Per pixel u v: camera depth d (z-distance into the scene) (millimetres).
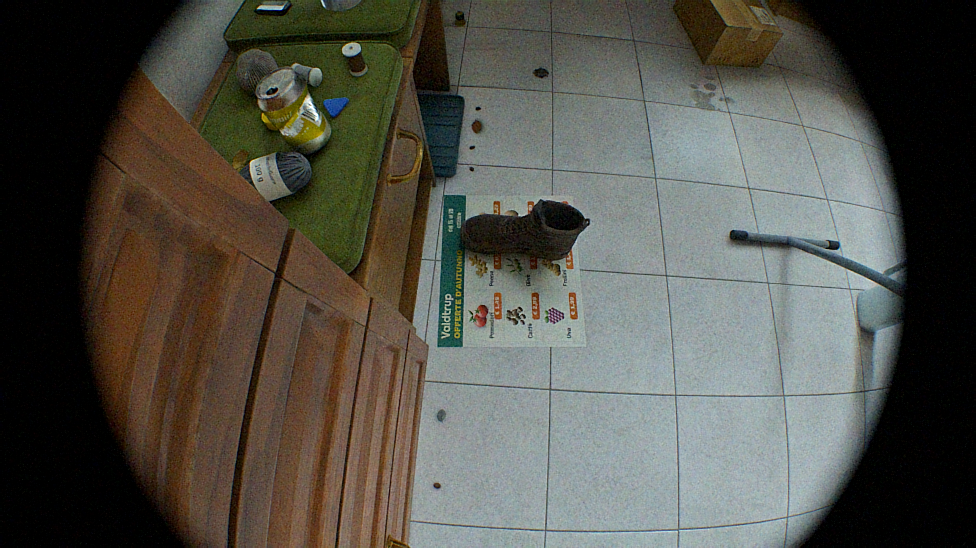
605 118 1092
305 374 253
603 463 775
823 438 785
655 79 1157
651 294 906
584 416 808
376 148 504
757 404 817
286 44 569
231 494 171
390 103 541
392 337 472
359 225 464
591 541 720
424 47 963
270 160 421
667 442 790
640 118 1096
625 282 916
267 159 422
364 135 496
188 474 136
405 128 651
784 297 909
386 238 587
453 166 1006
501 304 891
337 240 443
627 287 912
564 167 1028
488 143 1051
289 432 235
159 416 128
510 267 923
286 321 219
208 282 158
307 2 607
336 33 576
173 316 133
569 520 735
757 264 939
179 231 136
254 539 180
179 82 534
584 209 984
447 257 929
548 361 848
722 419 806
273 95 387
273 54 555
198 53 563
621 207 988
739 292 912
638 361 851
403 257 705
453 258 929
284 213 457
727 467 770
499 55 1175
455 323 873
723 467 770
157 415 126
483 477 763
